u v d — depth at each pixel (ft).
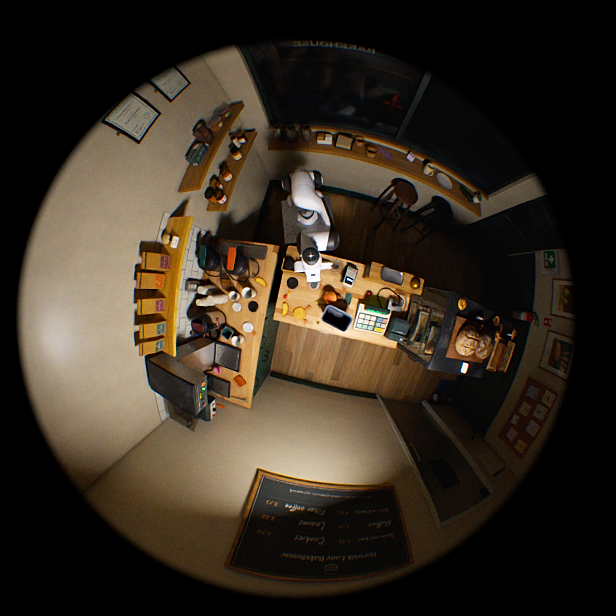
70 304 0.938
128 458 1.675
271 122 2.836
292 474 2.962
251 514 1.735
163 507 1.159
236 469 2.757
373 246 6.505
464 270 5.893
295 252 3.835
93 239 1.092
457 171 2.332
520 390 2.413
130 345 2.253
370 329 4.018
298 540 1.301
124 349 2.107
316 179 2.137
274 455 3.451
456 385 6.652
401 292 3.883
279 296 4.310
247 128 2.986
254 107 2.133
